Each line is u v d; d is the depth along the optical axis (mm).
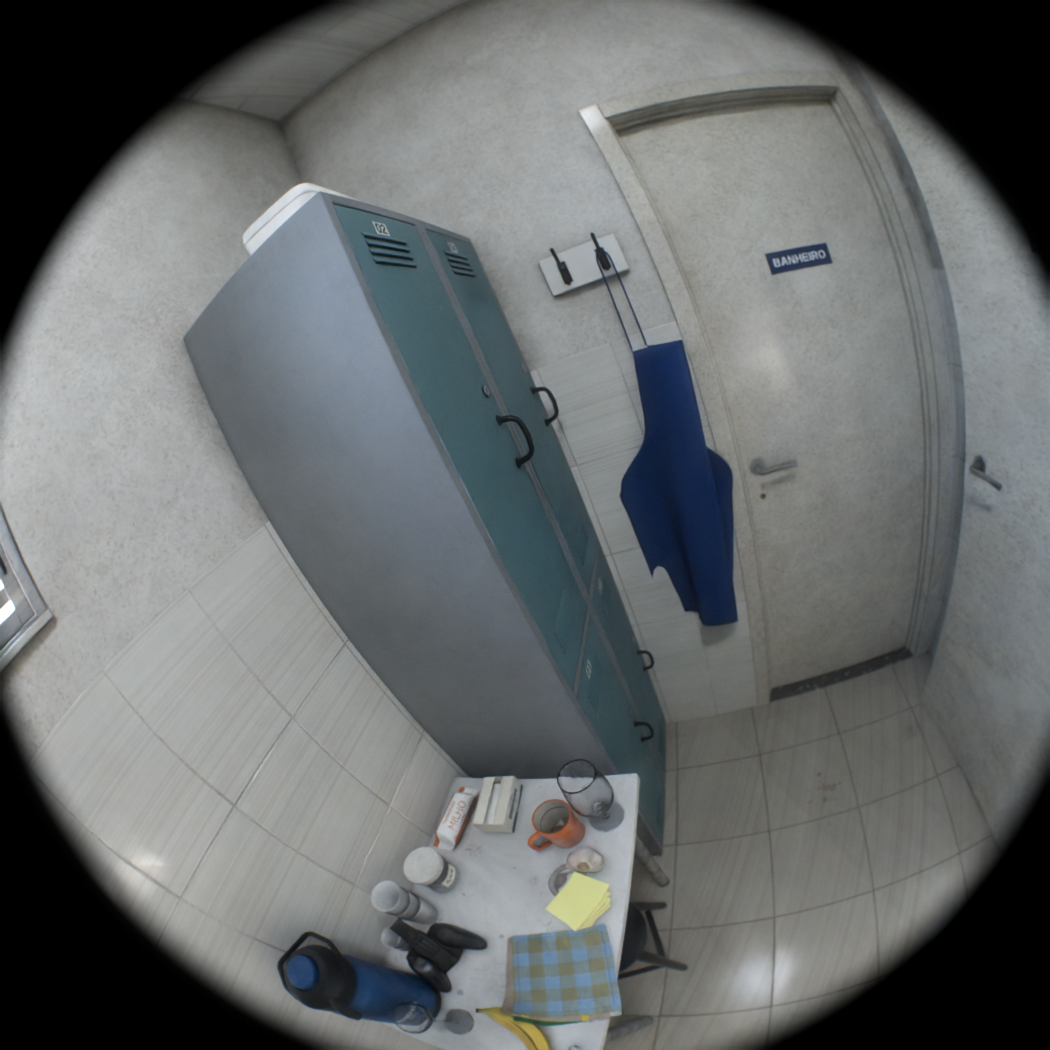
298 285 448
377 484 580
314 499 619
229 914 302
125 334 396
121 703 323
